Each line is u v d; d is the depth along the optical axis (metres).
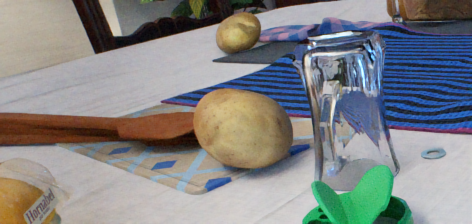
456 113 0.552
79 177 0.519
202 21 1.675
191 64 0.970
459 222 0.367
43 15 2.528
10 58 2.429
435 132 0.531
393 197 0.370
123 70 0.942
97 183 0.500
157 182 0.487
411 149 0.498
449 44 0.874
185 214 0.423
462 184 0.421
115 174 0.517
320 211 0.372
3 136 0.637
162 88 0.825
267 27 1.230
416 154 0.486
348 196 0.374
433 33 0.965
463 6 1.051
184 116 0.571
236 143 0.444
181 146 0.560
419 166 0.461
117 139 0.595
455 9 1.048
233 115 0.447
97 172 0.526
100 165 0.543
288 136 0.476
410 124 0.553
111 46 1.415
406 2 1.051
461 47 0.844
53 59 2.580
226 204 0.432
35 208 0.353
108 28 1.411
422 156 0.477
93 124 0.582
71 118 0.607
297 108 0.633
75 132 0.612
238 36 0.982
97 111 0.738
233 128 0.443
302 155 0.513
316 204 0.416
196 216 0.418
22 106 0.789
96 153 0.567
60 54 2.605
